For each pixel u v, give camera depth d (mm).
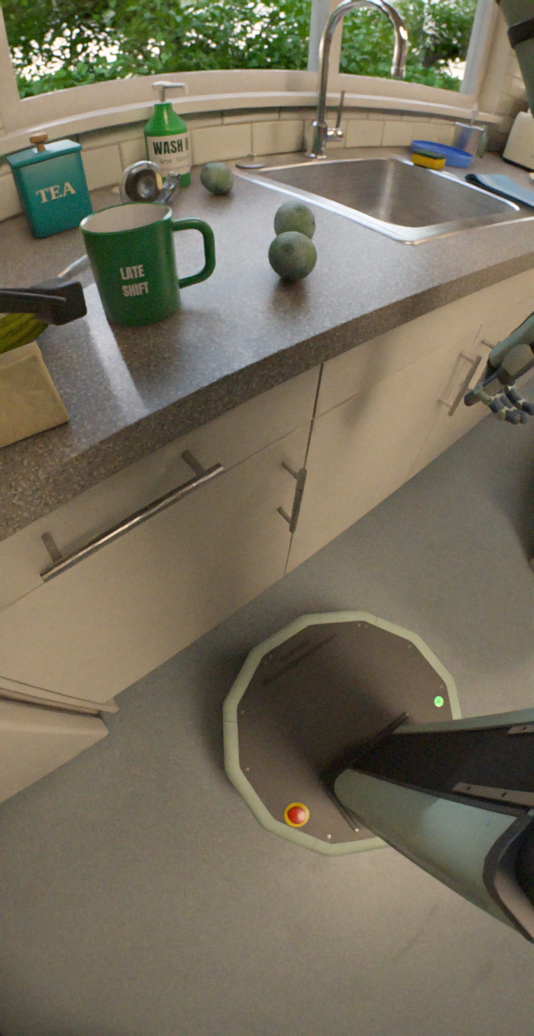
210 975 594
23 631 436
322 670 805
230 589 817
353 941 645
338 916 684
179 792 851
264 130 701
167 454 395
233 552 686
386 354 540
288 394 458
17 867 704
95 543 348
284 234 353
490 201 709
